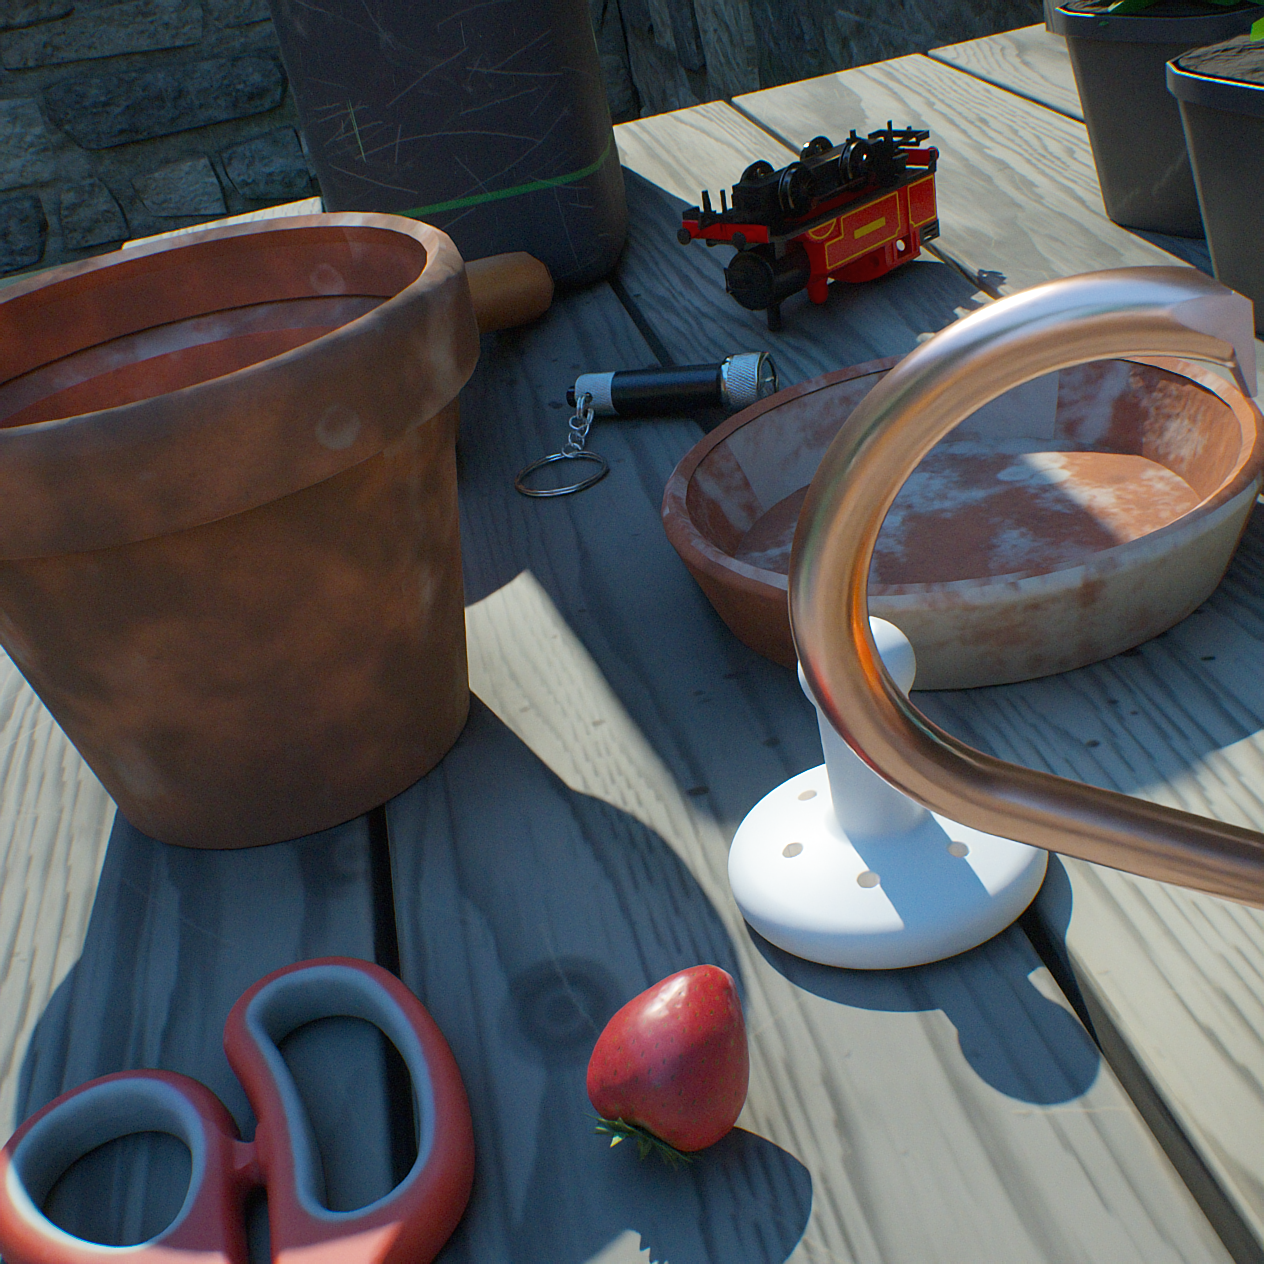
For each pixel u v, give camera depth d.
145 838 0.370
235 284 0.399
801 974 0.290
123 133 2.746
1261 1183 0.234
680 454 0.499
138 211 2.817
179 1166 0.278
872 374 0.451
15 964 0.338
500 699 0.393
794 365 0.545
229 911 0.339
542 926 0.315
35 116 2.718
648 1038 0.249
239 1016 0.290
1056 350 0.185
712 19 2.084
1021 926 0.308
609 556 0.448
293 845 0.356
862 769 0.288
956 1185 0.244
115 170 2.781
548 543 0.463
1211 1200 0.242
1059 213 0.630
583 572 0.443
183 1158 0.280
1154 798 0.313
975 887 0.284
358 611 0.333
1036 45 0.885
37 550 0.298
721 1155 0.257
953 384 0.189
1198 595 0.361
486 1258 0.249
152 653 0.322
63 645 0.325
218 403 0.290
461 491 0.507
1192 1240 0.228
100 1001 0.321
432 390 0.321
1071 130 0.727
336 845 0.352
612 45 2.830
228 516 0.300
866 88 0.875
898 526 0.415
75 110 2.718
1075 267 0.574
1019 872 0.287
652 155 0.837
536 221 0.638
